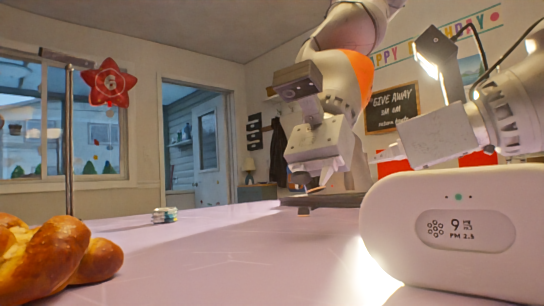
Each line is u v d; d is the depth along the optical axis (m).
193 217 0.960
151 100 3.366
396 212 0.262
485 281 0.216
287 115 3.626
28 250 0.257
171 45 3.550
